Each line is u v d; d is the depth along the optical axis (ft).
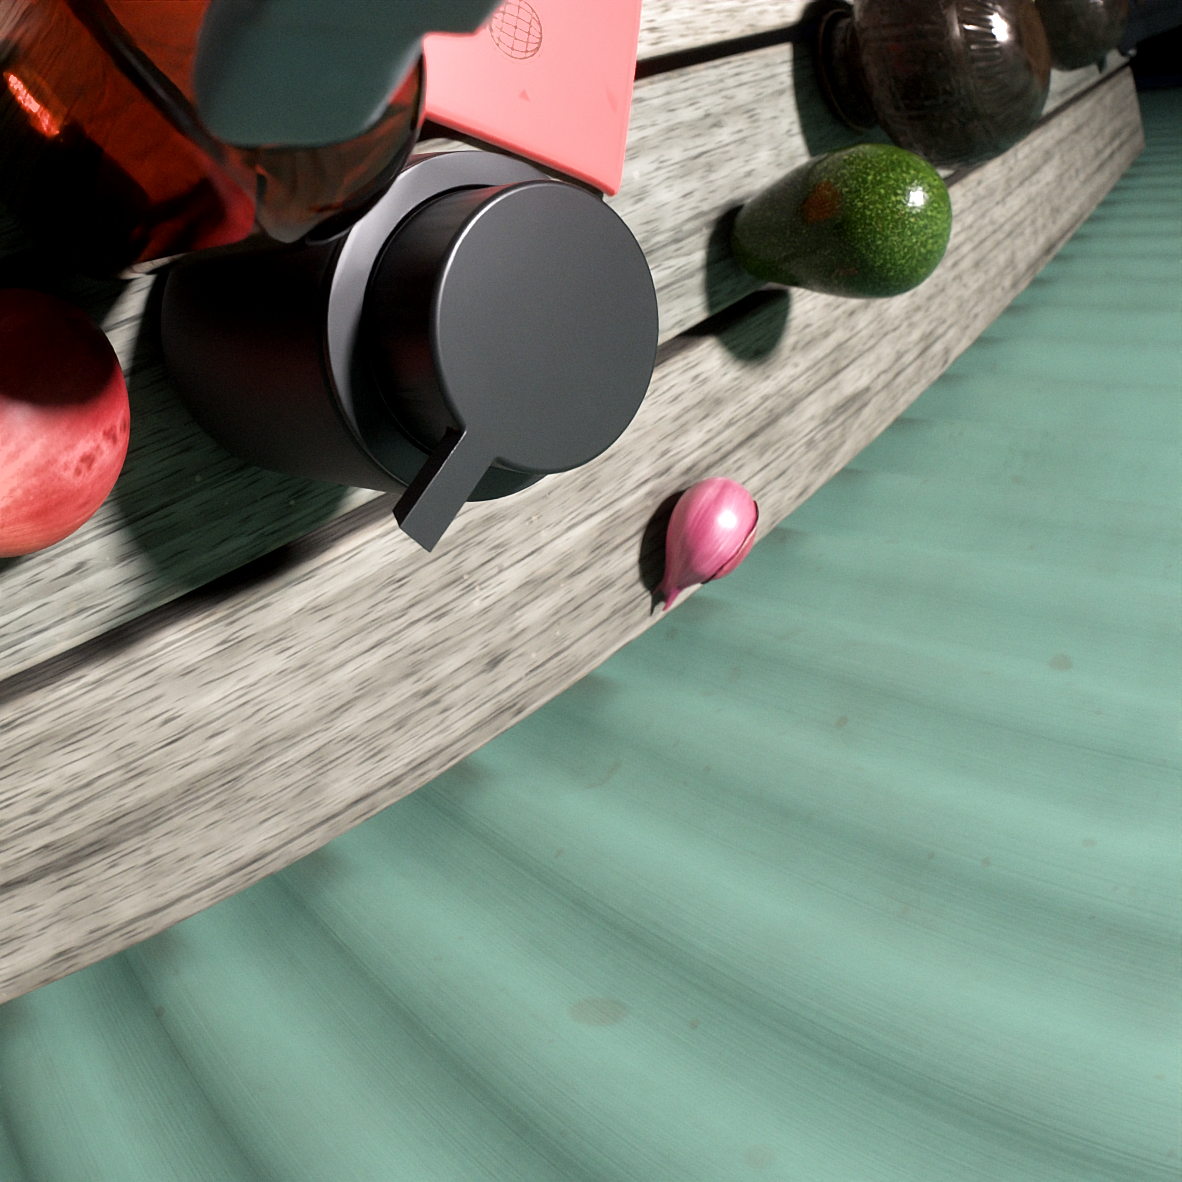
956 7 1.209
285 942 1.029
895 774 0.945
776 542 1.567
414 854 1.155
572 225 0.652
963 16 1.203
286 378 0.710
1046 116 2.371
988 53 1.198
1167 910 0.512
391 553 1.115
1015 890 0.670
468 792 1.197
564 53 1.186
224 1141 0.687
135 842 0.952
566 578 1.257
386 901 1.025
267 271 0.736
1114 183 2.691
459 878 1.084
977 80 1.223
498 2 0.246
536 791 1.172
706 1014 0.724
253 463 0.939
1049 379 1.682
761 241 1.296
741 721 1.175
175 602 1.048
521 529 1.213
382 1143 0.664
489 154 0.717
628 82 1.246
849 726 1.091
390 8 0.240
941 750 0.960
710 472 1.402
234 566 1.016
